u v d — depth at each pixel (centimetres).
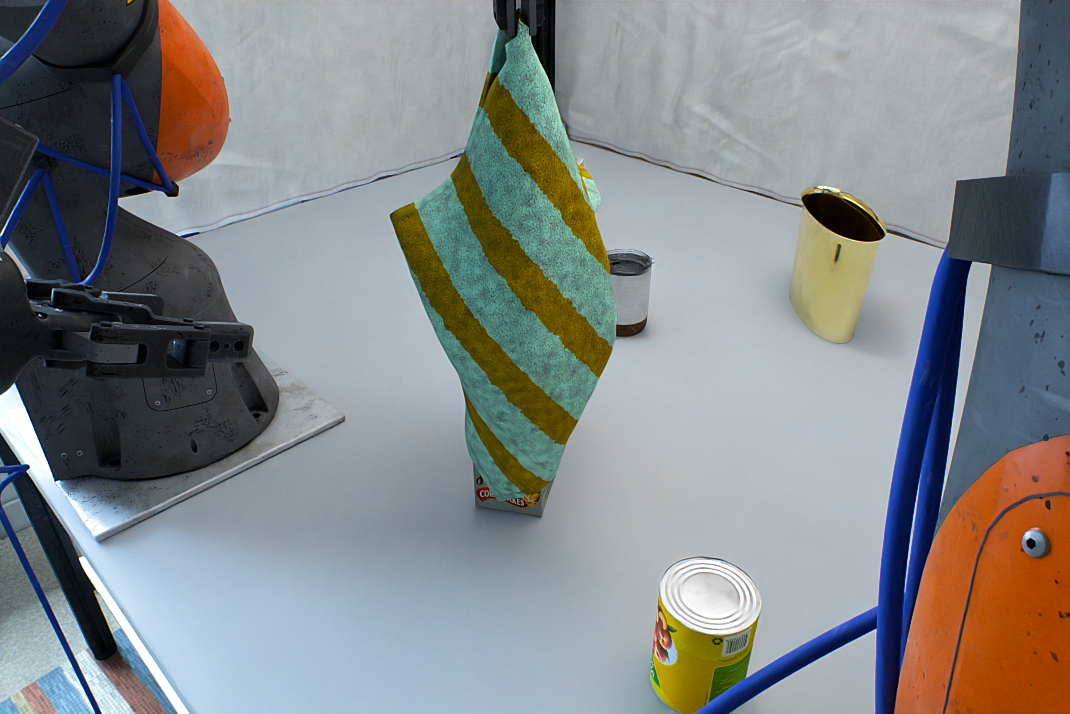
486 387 69.4
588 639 69.0
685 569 62.4
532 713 63.1
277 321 116.4
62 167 71.0
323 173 157.2
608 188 161.6
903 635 29.9
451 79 171.1
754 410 97.2
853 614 71.1
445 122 174.0
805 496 84.2
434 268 66.6
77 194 73.8
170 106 71.0
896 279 126.6
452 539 79.2
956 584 17.0
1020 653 15.0
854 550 77.6
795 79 144.6
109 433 85.8
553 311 65.8
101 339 36.3
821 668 66.5
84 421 84.0
